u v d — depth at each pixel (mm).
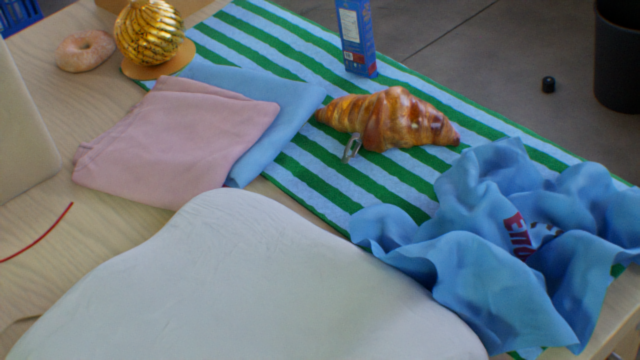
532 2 2423
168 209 760
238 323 614
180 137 811
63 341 573
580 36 2251
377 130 749
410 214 713
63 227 774
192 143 799
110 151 820
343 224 717
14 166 798
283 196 761
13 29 2770
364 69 865
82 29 1076
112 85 954
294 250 634
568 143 1917
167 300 597
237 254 625
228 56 955
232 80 863
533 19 2350
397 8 2501
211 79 878
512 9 2407
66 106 936
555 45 2233
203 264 614
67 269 729
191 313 604
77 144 874
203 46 982
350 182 757
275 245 635
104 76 973
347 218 722
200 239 623
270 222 647
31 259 746
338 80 885
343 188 752
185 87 881
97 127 893
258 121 792
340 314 600
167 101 859
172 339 598
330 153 793
